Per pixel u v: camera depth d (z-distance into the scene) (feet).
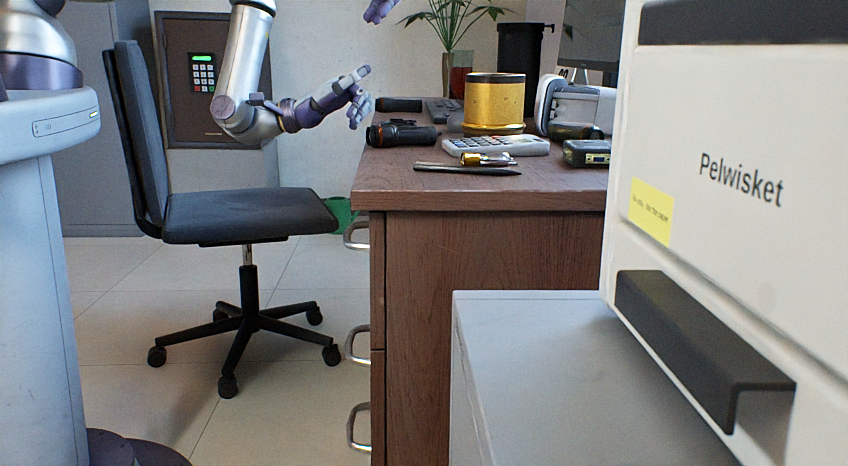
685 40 1.276
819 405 0.864
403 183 2.570
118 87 5.240
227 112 3.893
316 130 11.654
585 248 2.580
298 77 11.411
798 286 0.914
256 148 10.410
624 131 1.595
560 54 5.825
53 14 4.082
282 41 11.251
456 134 4.010
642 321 1.209
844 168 0.825
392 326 2.632
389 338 2.645
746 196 1.041
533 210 2.500
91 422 5.512
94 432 4.538
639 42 1.511
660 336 1.131
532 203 2.490
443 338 2.655
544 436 1.212
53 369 3.790
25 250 3.562
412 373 2.689
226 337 7.047
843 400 0.829
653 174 1.401
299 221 5.825
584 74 6.341
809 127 0.892
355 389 6.004
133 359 6.571
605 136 3.948
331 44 11.293
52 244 3.703
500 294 1.888
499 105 3.595
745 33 1.063
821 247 0.867
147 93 6.029
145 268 9.162
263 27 4.002
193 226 5.578
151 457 4.792
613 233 1.663
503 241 2.559
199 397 5.876
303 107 4.062
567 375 1.434
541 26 4.817
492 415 1.275
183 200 6.389
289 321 7.450
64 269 3.837
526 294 1.892
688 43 1.267
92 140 10.157
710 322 1.095
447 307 2.621
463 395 1.615
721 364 0.953
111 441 4.437
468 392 1.520
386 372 2.802
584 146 2.972
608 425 1.252
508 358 1.505
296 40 11.255
